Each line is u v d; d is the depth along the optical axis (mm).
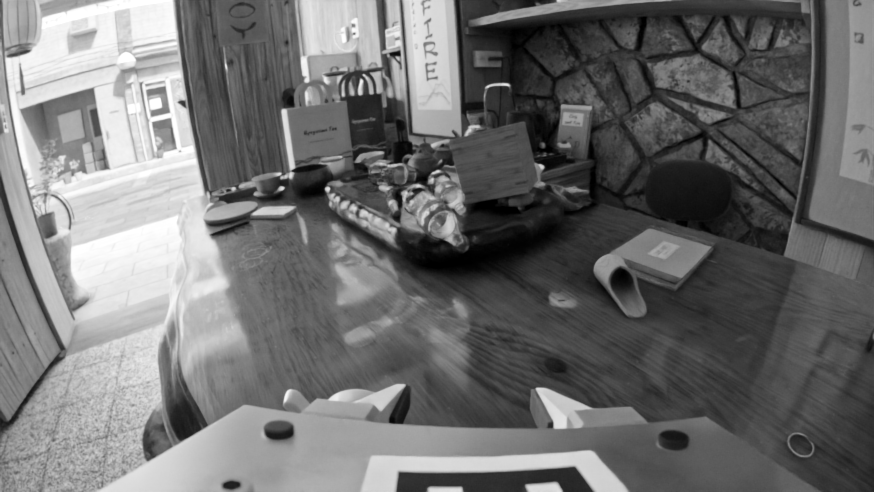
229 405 353
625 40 1237
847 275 620
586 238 675
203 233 875
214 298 567
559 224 749
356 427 73
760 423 255
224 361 420
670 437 58
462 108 1634
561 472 54
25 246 1415
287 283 600
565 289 519
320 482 52
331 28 3168
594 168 1571
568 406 104
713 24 970
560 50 1496
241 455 57
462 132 1672
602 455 58
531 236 646
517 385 360
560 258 609
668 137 1230
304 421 74
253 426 69
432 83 1808
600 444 63
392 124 2284
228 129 1837
